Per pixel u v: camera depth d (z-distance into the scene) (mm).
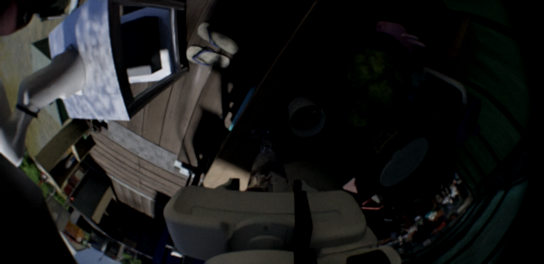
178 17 647
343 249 90
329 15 230
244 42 743
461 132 129
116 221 1880
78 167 1277
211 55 762
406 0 168
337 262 57
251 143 396
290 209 134
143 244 1817
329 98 326
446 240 528
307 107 304
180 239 102
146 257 1742
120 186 1621
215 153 664
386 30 193
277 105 337
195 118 997
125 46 491
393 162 243
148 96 483
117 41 277
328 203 139
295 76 301
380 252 56
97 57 264
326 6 220
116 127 1035
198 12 643
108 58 272
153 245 1920
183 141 1127
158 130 1054
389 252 54
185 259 316
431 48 211
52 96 175
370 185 772
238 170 454
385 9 202
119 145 1165
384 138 285
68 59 208
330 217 120
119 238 1808
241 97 734
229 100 927
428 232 744
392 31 186
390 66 173
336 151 324
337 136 330
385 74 175
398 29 179
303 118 313
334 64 283
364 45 254
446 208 2539
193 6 621
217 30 663
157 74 676
